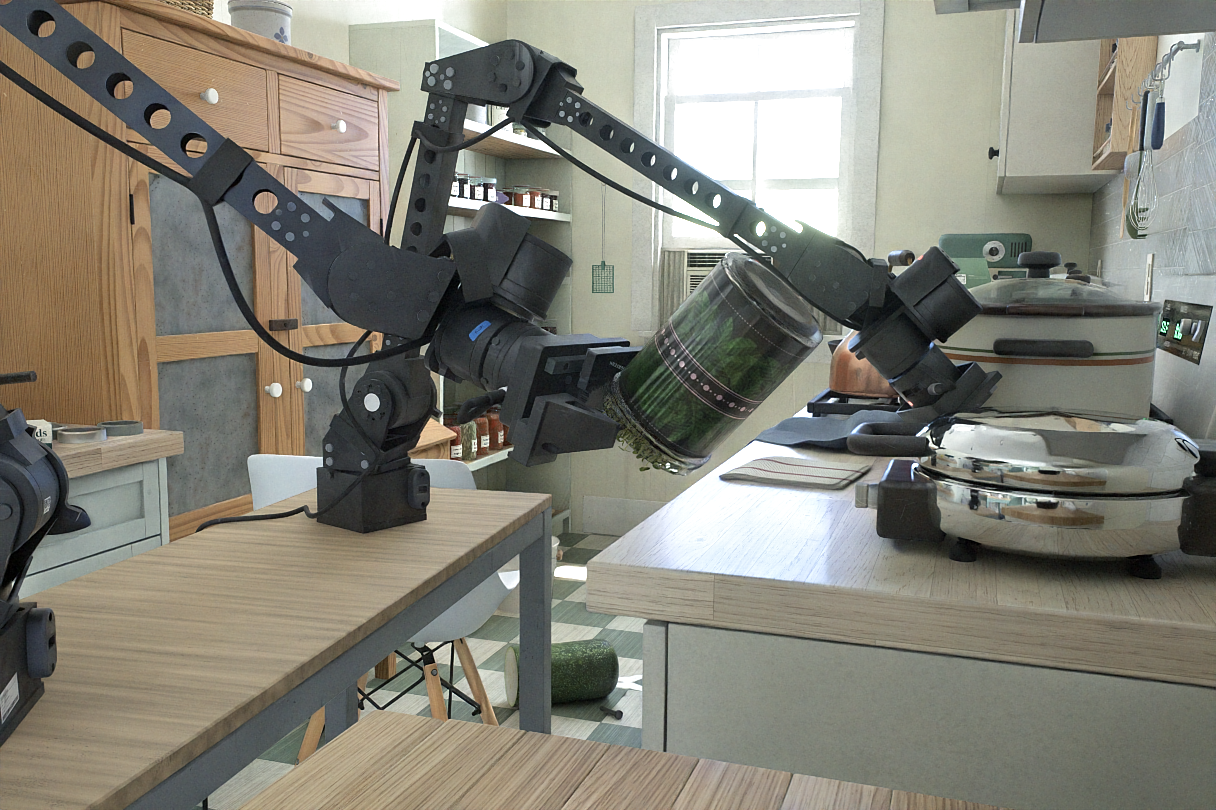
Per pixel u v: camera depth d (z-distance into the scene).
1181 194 2.126
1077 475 0.752
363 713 2.790
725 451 4.496
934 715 0.738
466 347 0.750
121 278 2.013
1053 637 0.707
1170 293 1.871
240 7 2.649
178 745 0.692
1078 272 2.953
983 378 1.022
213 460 2.292
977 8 2.097
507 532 1.297
